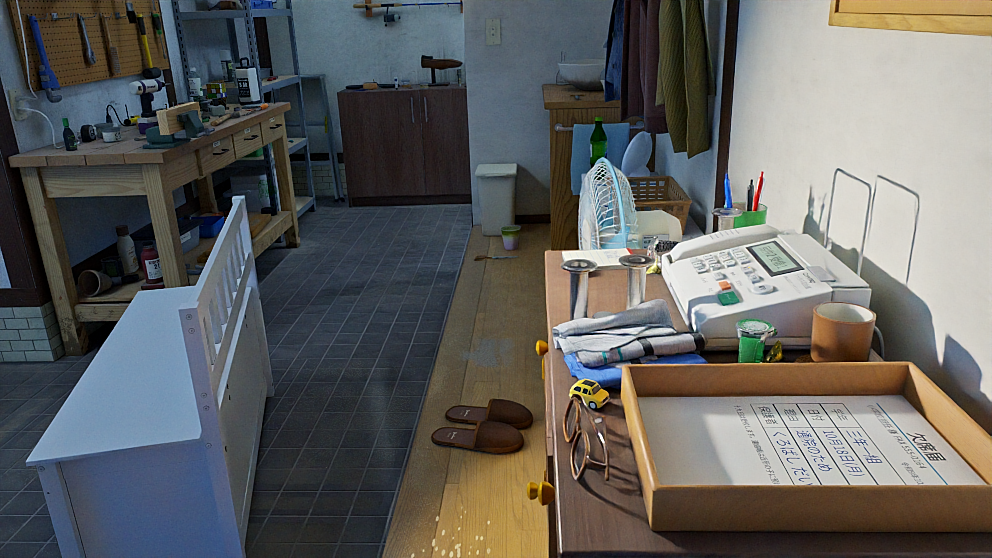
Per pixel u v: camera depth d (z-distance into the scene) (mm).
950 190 869
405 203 5478
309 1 5395
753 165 1655
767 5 1536
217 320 1886
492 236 3705
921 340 941
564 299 1188
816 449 751
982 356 812
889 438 764
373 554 1962
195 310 1592
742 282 1040
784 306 956
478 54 3631
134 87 3222
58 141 3215
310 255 4426
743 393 865
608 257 1350
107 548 1755
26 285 3046
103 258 3329
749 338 880
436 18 5388
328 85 5590
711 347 981
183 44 4314
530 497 1132
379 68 5529
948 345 879
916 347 954
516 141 3764
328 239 4727
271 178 4557
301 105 5191
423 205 5459
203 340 1621
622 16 2566
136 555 1776
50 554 2011
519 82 3665
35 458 1628
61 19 3213
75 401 1867
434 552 1561
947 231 877
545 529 1617
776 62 1486
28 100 3029
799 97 1360
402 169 5348
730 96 1820
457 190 5378
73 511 1707
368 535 2034
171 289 2619
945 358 886
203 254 3640
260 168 4916
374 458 2385
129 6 3613
